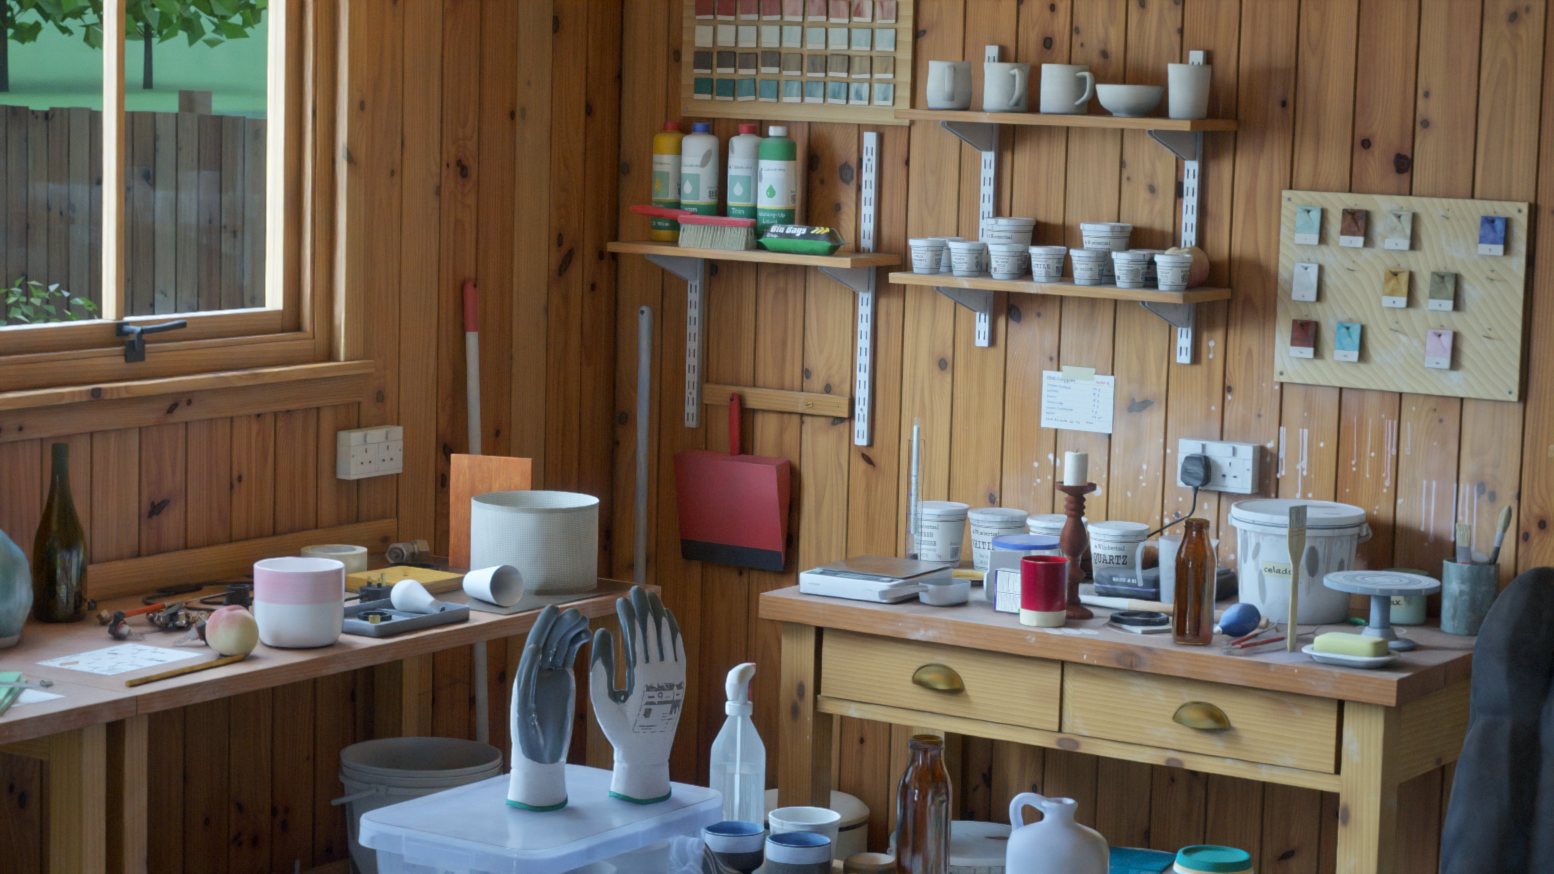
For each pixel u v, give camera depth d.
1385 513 5.798
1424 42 5.684
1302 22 5.805
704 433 6.586
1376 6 5.726
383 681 6.096
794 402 6.439
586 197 6.562
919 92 6.245
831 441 6.421
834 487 6.427
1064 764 6.197
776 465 6.426
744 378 6.521
